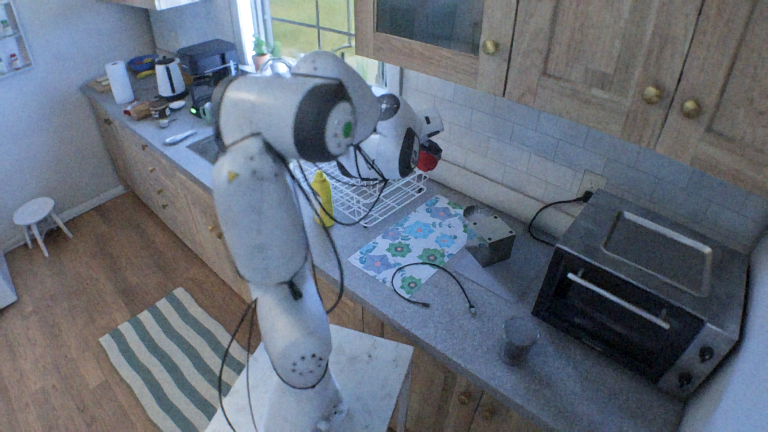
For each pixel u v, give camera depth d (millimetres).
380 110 857
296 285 677
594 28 693
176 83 2211
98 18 2431
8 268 2394
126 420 1682
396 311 1098
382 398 920
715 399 694
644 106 697
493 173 1408
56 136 2541
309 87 504
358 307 1266
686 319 760
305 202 1476
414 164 910
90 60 2514
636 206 1044
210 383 1863
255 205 509
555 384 922
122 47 2648
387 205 1467
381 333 1252
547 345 1010
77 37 2380
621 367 949
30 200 2554
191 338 2060
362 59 1583
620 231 958
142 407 1734
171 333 2078
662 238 938
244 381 943
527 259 1253
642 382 912
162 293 2300
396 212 1436
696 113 613
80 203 2868
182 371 1904
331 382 845
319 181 1282
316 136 489
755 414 500
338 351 1018
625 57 683
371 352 1018
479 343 1018
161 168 2052
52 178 2628
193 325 2123
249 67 2087
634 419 838
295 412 791
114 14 2501
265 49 2079
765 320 639
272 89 507
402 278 1192
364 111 653
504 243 1196
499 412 1027
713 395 716
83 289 2292
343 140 518
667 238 938
